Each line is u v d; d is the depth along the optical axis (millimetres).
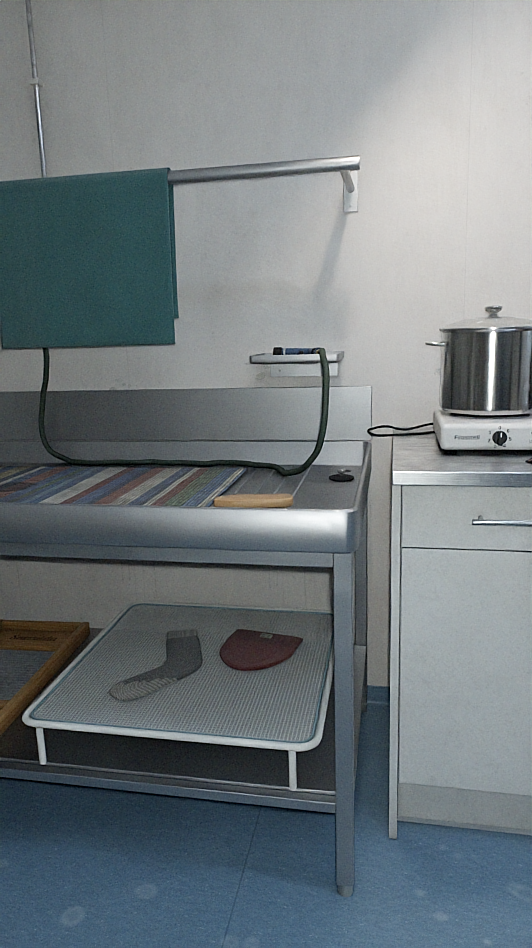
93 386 2094
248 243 1910
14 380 2142
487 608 1407
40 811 1698
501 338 1457
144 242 1643
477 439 1461
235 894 1429
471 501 1366
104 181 1631
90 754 1547
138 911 1394
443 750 1496
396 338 1887
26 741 1605
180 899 1421
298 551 1248
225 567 2138
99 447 2105
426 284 1841
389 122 1773
